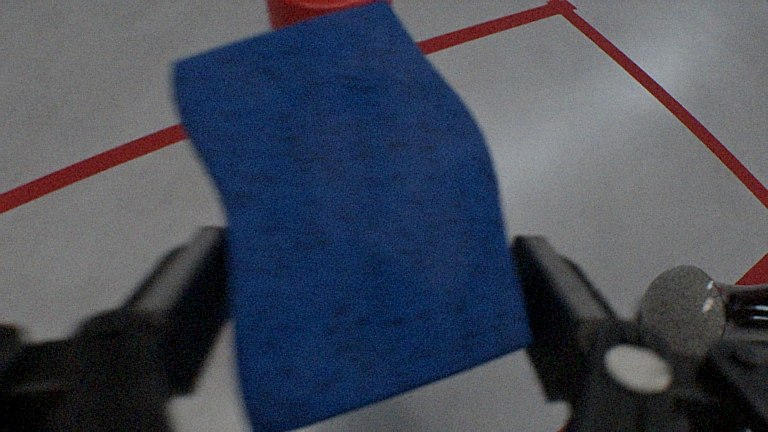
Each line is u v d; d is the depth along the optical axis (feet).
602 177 1.055
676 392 0.209
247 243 0.317
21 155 1.010
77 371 0.186
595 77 1.246
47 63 1.183
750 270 0.939
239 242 0.318
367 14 0.377
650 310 0.787
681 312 0.716
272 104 0.351
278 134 0.343
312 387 0.287
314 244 0.316
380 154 0.336
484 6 1.395
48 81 1.145
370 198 0.326
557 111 1.163
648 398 0.185
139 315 0.227
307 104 0.350
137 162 1.013
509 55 1.272
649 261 0.941
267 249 0.316
